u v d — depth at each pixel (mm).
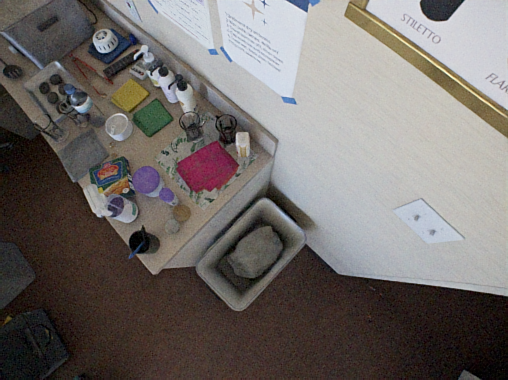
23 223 1710
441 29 243
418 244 603
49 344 1394
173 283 1614
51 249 1662
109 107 935
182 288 1606
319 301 1585
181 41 762
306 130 628
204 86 859
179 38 755
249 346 1513
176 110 928
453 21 231
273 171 1047
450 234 474
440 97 305
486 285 504
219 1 486
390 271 872
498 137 284
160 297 1589
